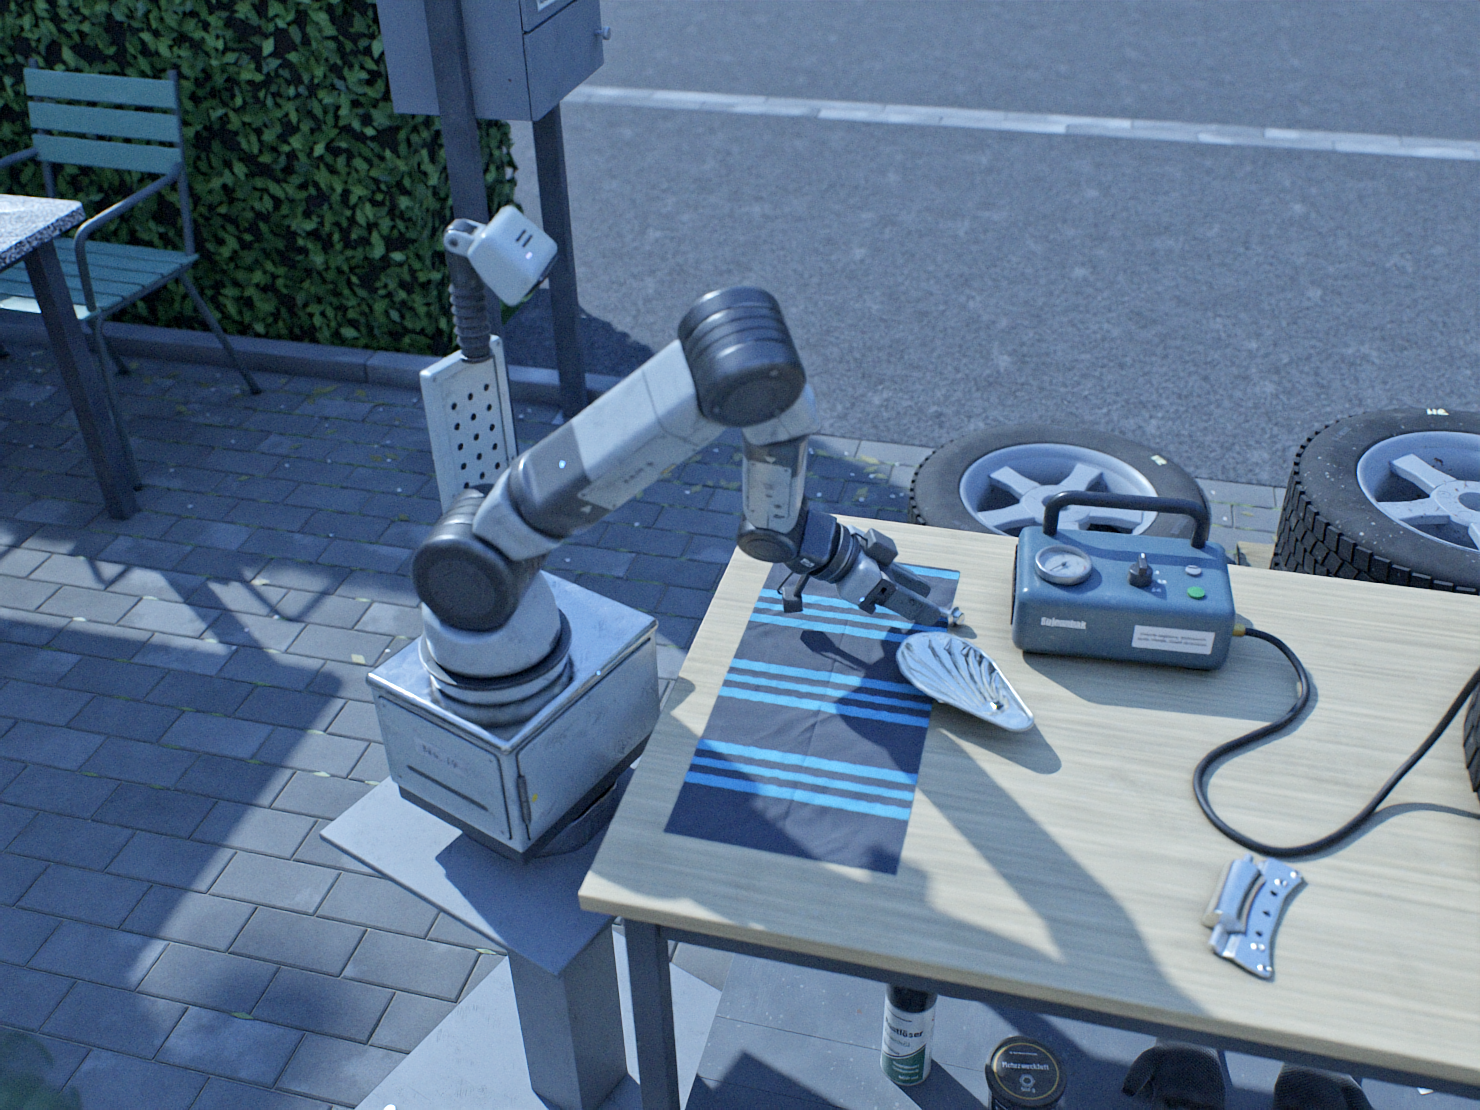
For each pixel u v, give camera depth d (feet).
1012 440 10.204
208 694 8.935
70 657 9.271
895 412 11.822
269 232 12.210
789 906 4.256
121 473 10.485
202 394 12.288
